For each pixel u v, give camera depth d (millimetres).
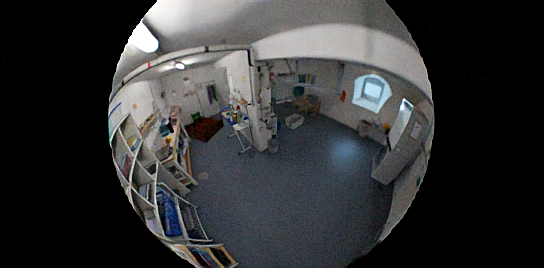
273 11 363
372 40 277
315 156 2038
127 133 333
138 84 742
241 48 925
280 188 1474
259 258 478
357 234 471
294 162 1946
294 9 328
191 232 523
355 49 393
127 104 426
